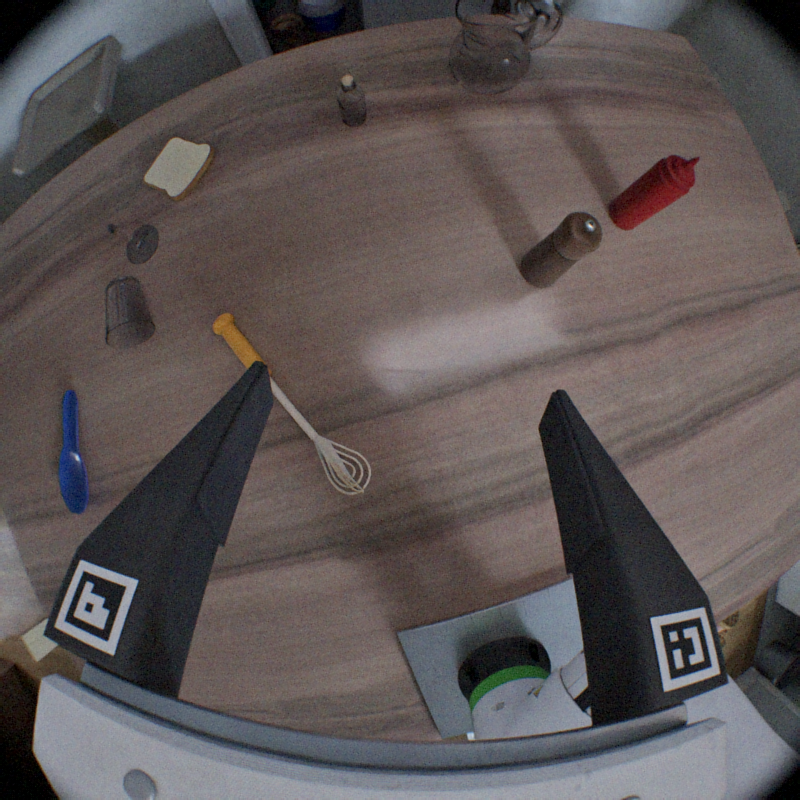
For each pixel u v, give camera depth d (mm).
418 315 528
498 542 547
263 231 520
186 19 570
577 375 533
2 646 1387
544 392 534
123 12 432
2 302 519
